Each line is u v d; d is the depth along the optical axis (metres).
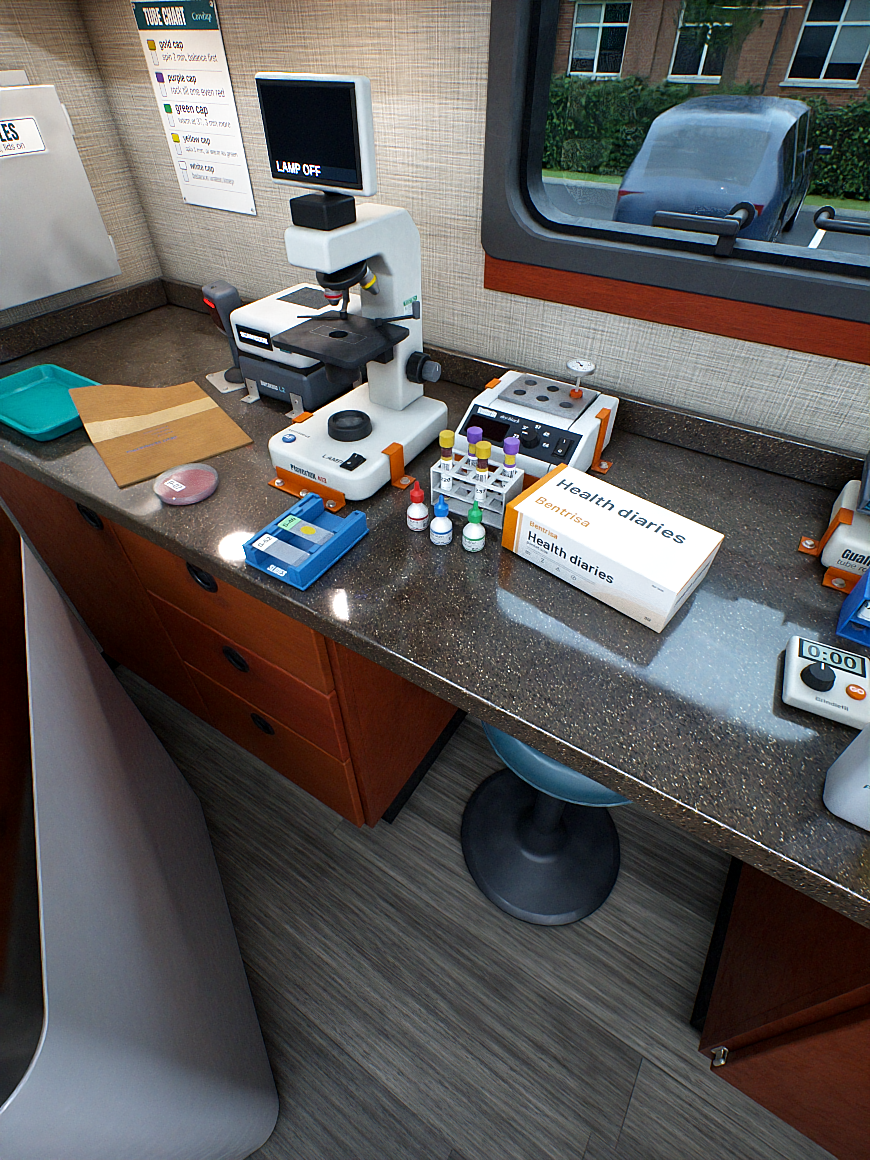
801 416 0.818
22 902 0.440
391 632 0.643
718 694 0.582
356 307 0.994
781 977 0.805
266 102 0.613
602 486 0.723
